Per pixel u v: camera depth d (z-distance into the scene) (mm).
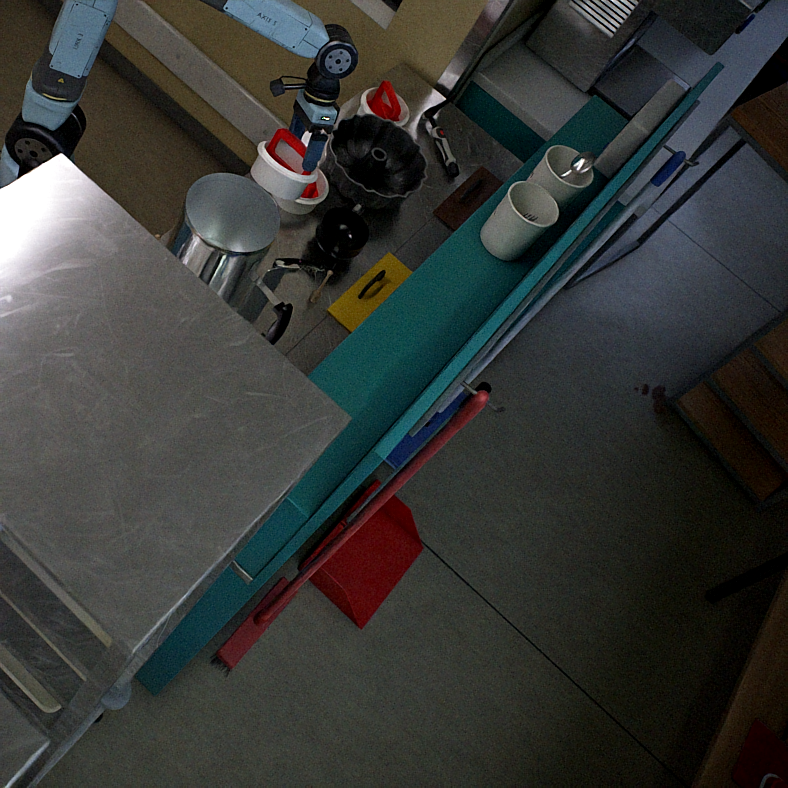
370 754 2672
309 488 1714
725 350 3967
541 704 2906
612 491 3408
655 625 3175
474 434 3352
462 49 2795
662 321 3941
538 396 3530
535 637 3016
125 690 2392
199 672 2645
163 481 1169
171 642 2320
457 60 2823
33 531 1089
